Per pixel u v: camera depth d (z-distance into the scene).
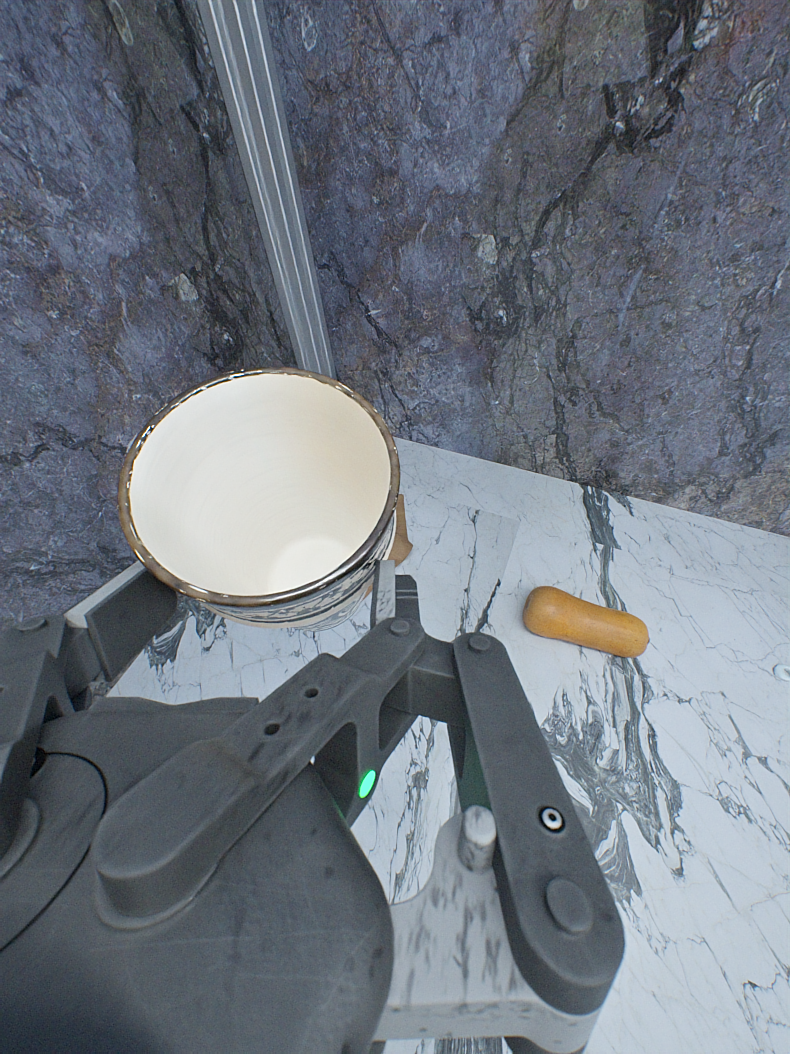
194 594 0.106
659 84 0.293
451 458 0.651
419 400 0.606
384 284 0.490
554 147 0.340
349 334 0.565
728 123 0.294
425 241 0.435
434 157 0.377
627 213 0.354
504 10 0.296
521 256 0.410
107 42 0.286
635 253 0.372
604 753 0.399
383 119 0.371
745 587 0.495
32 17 0.250
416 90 0.347
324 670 0.075
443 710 0.093
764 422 0.439
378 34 0.331
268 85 0.374
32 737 0.064
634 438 0.514
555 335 0.456
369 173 0.408
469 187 0.384
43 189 0.278
